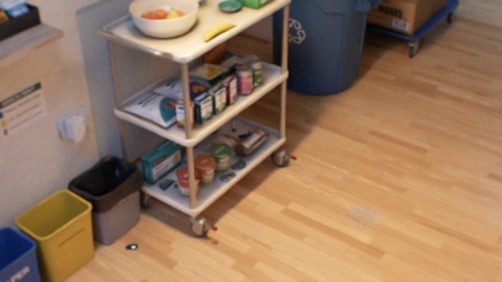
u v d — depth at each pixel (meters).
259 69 2.794
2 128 2.350
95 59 2.618
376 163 3.221
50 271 2.513
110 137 2.856
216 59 3.008
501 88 3.826
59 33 2.109
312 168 3.189
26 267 2.358
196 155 3.025
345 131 3.454
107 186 2.815
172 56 2.278
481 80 3.904
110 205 2.605
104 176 2.794
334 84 3.711
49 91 2.477
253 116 3.576
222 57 3.043
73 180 2.663
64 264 2.540
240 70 2.737
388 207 2.948
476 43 4.314
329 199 2.996
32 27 2.135
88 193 2.593
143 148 3.076
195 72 2.856
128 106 2.686
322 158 3.257
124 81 2.806
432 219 2.880
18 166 2.477
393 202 2.977
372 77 3.932
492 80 3.904
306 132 3.447
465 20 4.616
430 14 4.208
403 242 2.761
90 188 2.722
